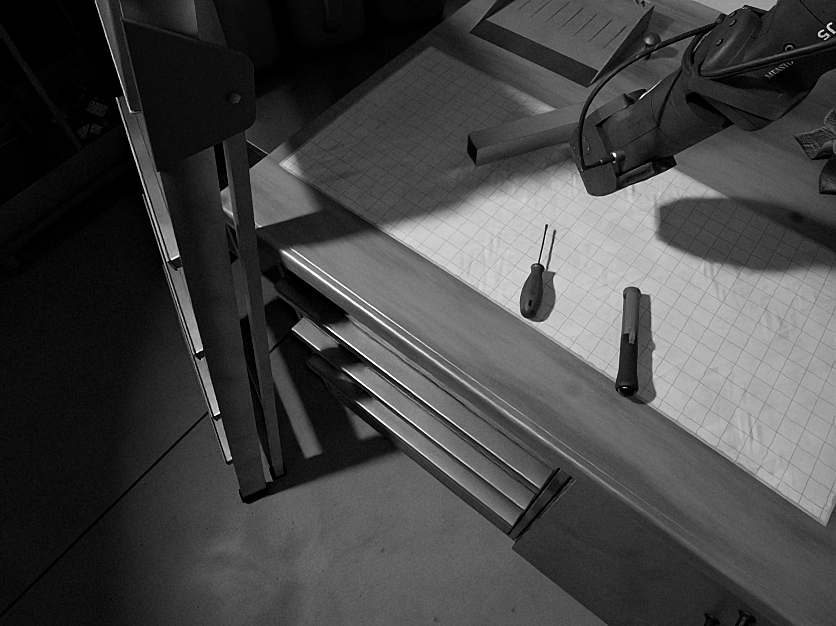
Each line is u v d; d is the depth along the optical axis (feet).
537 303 2.255
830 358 2.193
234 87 1.838
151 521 4.636
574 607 4.281
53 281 5.871
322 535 4.574
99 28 8.165
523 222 2.552
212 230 2.301
